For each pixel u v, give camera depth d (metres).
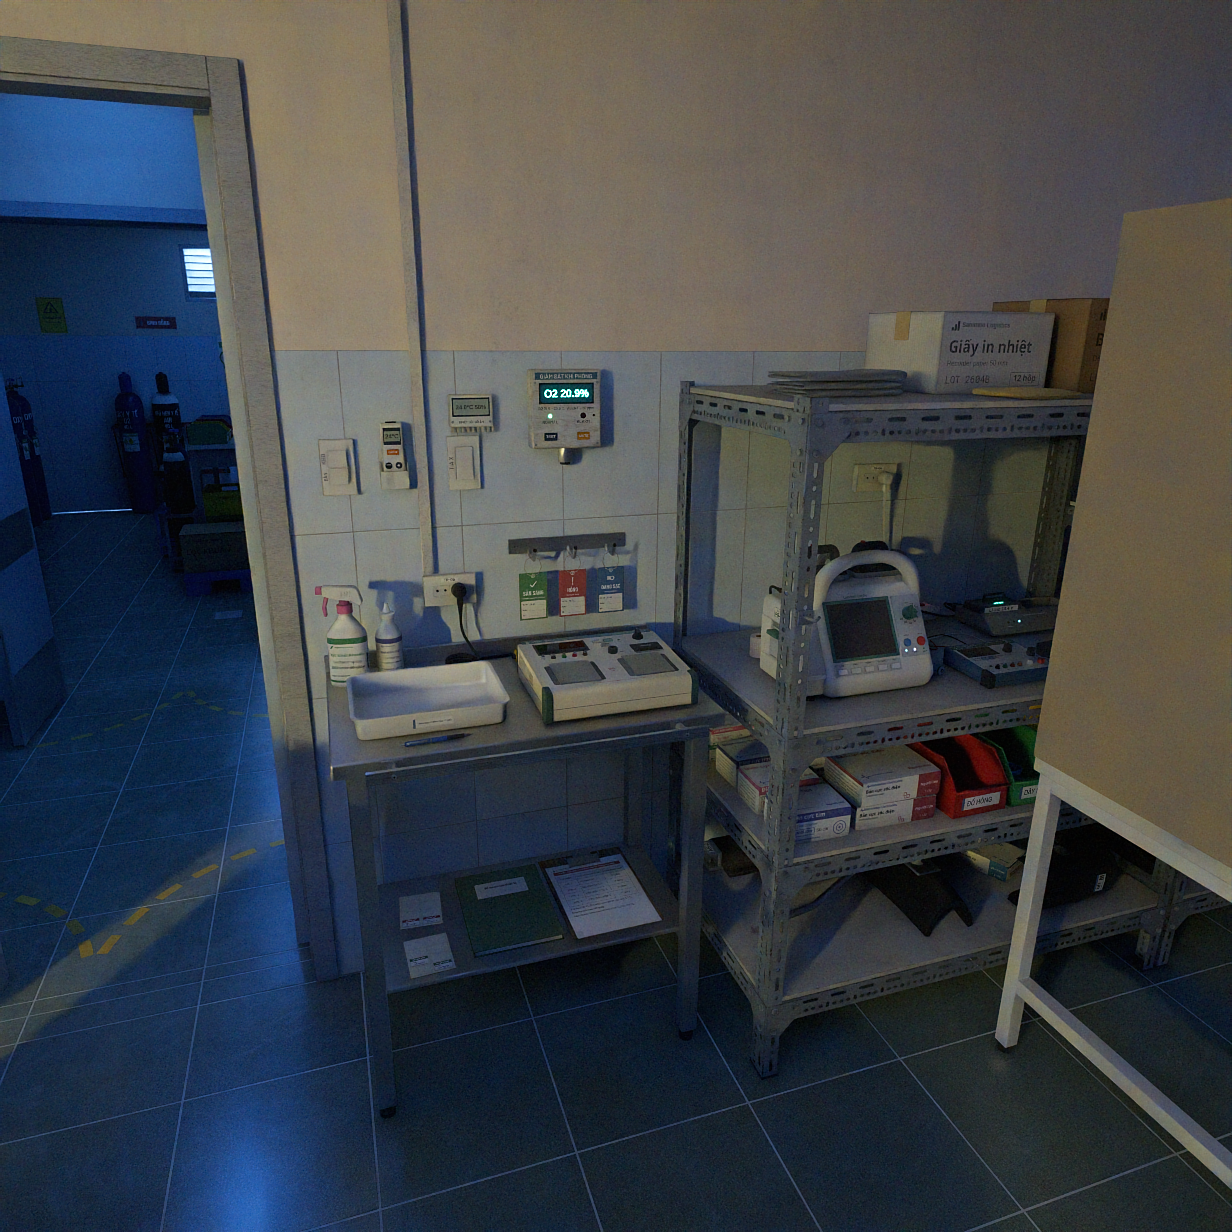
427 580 2.073
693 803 1.924
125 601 5.561
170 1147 1.840
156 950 2.426
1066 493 2.511
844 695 1.895
